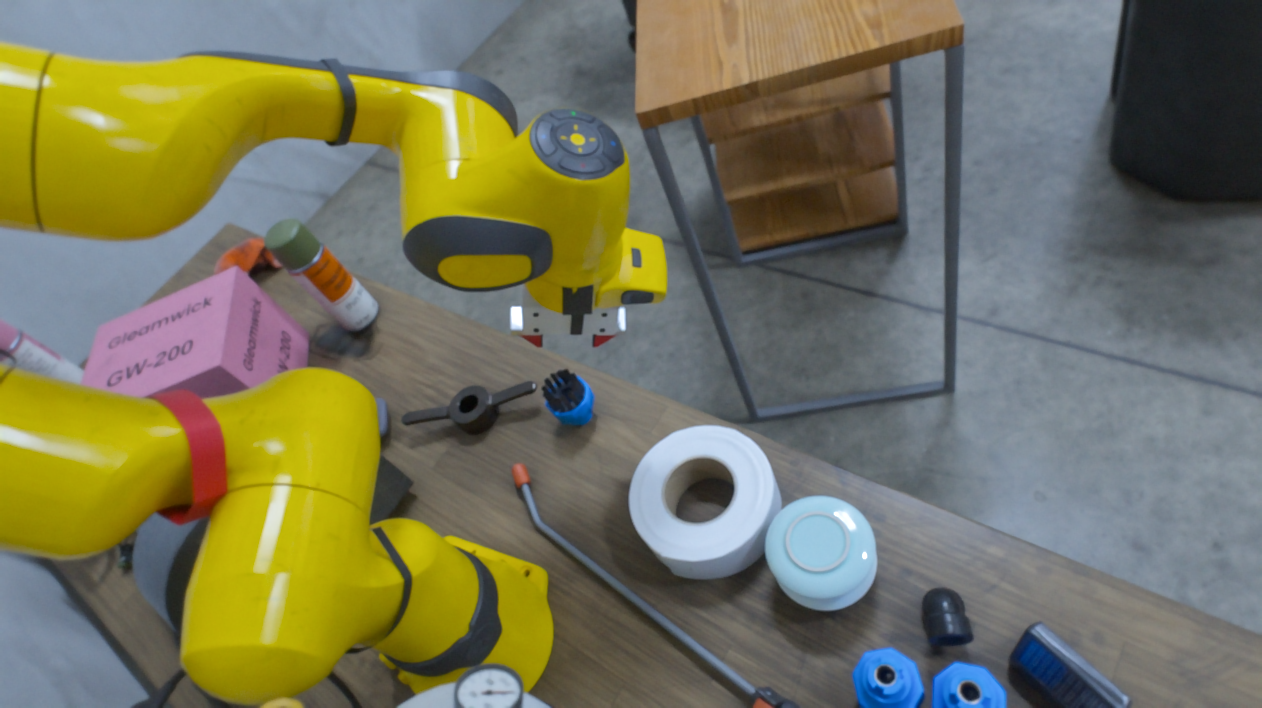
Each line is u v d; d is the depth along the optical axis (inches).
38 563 46.94
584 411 36.25
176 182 18.35
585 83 124.48
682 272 92.27
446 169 21.78
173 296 44.11
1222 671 23.85
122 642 38.84
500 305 99.28
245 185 117.31
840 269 84.74
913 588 28.22
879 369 75.70
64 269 101.63
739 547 29.18
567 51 132.46
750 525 29.49
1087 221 78.08
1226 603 55.13
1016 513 63.47
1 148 16.23
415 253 21.99
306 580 19.59
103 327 44.56
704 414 35.71
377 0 125.47
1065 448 65.32
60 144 16.66
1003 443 67.31
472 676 18.27
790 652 28.28
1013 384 70.25
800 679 27.62
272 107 21.14
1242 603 54.82
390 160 129.90
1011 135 88.29
